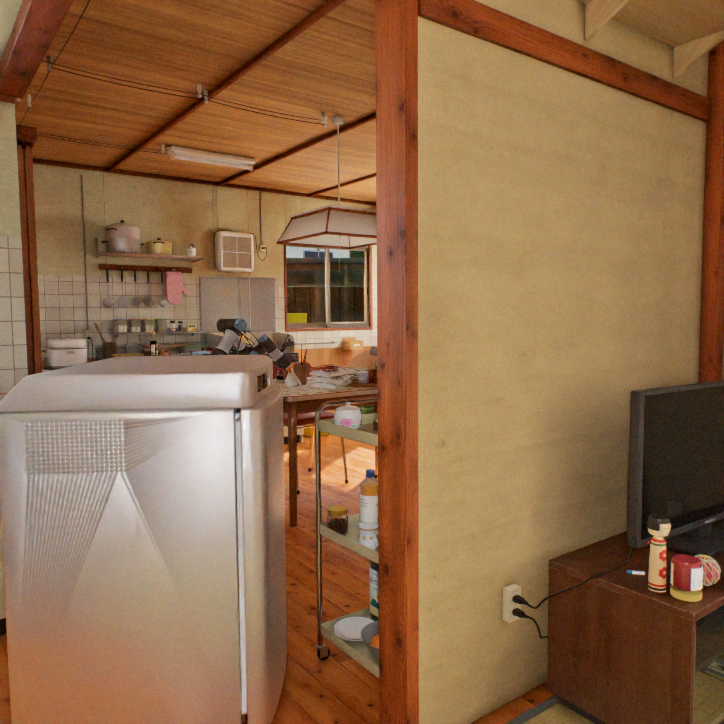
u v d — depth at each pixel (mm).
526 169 1695
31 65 2226
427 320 1511
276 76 3078
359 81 3153
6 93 2498
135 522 1524
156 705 1562
